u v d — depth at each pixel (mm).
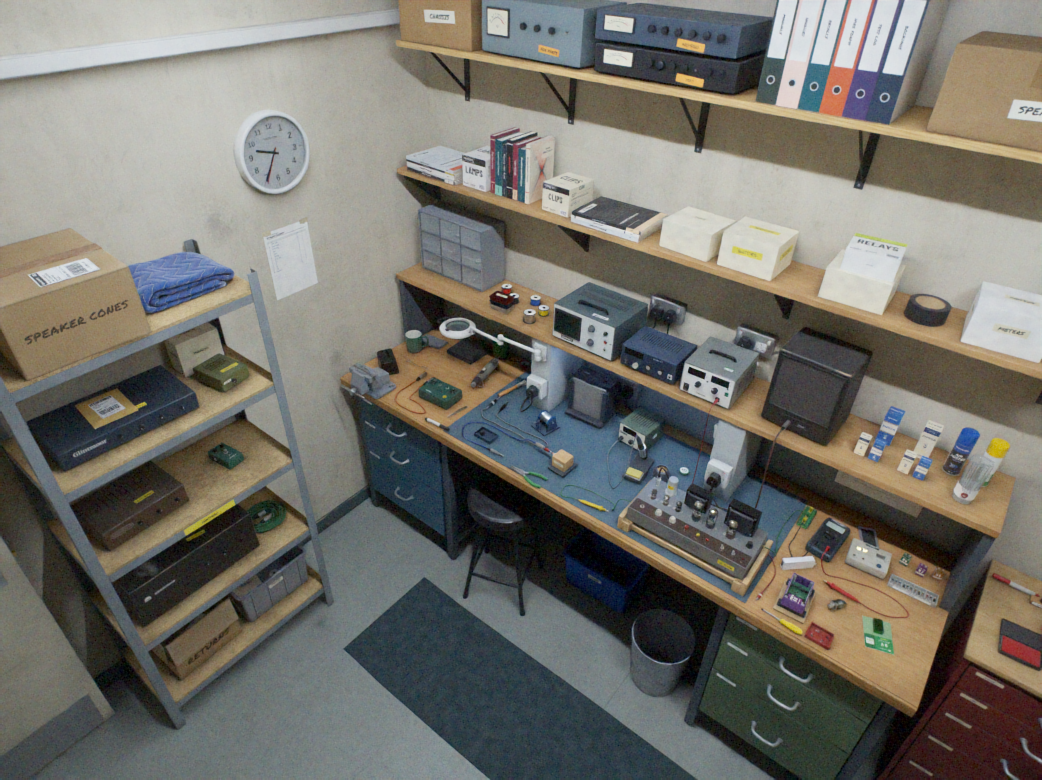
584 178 2629
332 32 2515
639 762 2673
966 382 2155
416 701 2860
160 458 2681
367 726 2776
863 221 2132
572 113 2614
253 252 2658
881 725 2125
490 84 2806
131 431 2165
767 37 1993
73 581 2586
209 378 2392
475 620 3186
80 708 2643
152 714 2800
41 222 2045
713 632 2433
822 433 2255
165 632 2503
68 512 2023
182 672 2741
